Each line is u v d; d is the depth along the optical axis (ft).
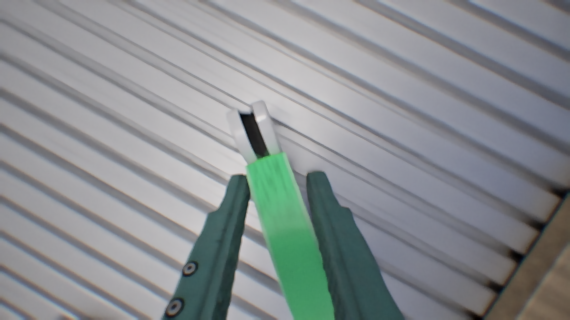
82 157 0.586
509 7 0.496
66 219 0.599
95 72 0.586
